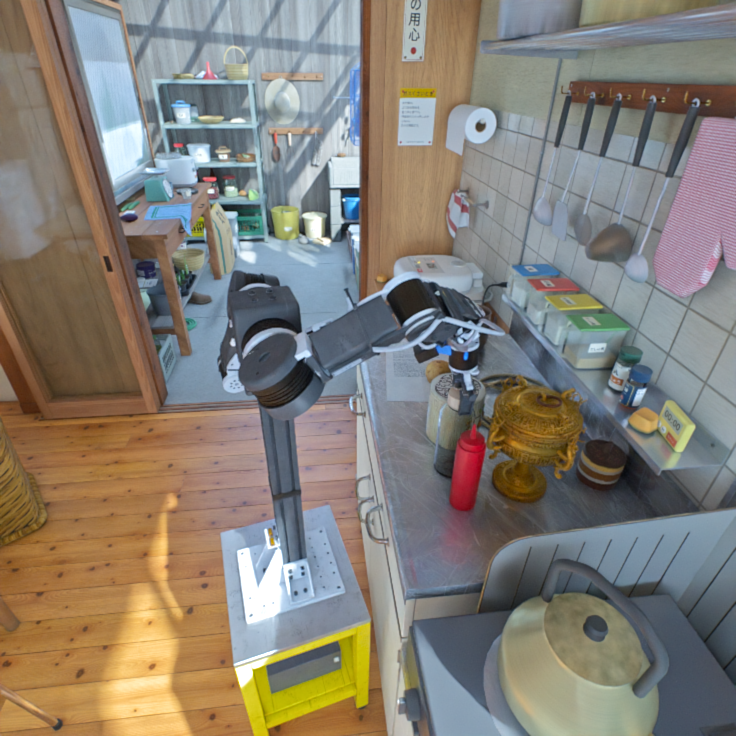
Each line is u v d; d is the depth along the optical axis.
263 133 4.797
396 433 1.152
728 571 0.761
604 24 0.667
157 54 4.348
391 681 1.088
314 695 1.238
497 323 1.740
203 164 4.537
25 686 1.384
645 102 0.904
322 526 1.310
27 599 1.612
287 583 1.106
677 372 0.879
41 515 1.879
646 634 0.493
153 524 1.883
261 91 4.595
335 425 2.423
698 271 0.760
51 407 2.403
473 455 0.863
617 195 1.024
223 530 1.861
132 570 1.709
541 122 1.338
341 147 4.947
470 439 0.870
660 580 0.825
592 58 1.087
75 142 1.774
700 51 0.791
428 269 1.664
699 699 0.661
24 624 1.539
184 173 3.498
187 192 3.230
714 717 0.642
